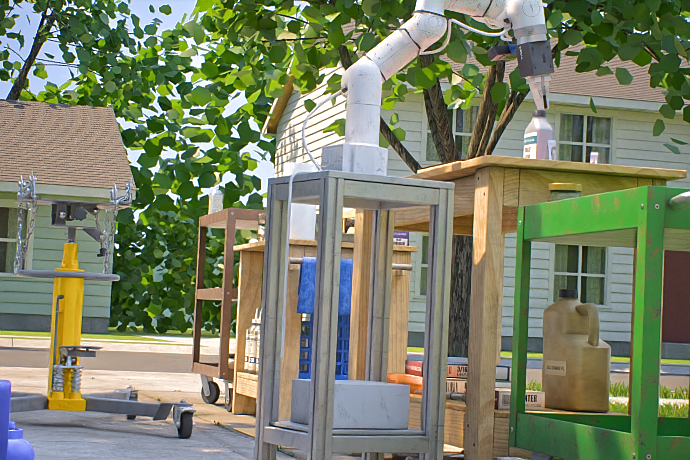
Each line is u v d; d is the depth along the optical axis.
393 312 5.567
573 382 3.644
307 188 3.404
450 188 3.471
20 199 5.077
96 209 5.161
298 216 5.488
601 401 3.648
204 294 6.685
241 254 6.148
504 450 3.453
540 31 3.593
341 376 5.555
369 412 3.409
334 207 3.329
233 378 6.233
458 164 3.603
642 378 2.724
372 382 3.530
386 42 3.660
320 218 3.335
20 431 1.963
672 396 10.282
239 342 6.122
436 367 3.437
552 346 3.744
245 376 5.948
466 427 3.512
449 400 3.909
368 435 3.372
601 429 2.876
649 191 2.745
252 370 5.939
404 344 5.572
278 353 3.534
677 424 3.419
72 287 5.090
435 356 3.437
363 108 3.499
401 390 3.452
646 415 2.723
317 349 3.304
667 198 2.757
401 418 3.449
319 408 3.287
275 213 3.542
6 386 1.929
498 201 3.478
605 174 3.553
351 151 3.458
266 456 3.511
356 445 3.331
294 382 3.524
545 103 3.626
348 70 3.551
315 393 3.298
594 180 3.544
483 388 3.446
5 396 1.926
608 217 2.903
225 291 6.238
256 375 5.848
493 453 3.446
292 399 3.527
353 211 6.102
